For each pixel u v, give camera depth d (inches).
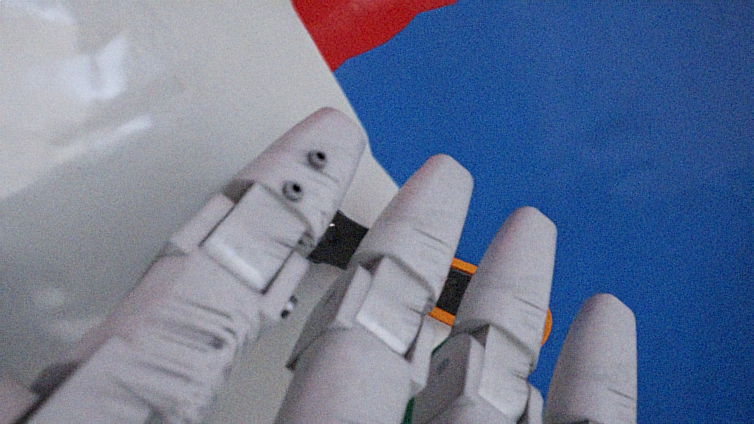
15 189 5.04
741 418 12.21
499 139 7.77
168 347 2.17
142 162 5.53
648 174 9.51
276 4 5.98
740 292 11.50
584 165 8.70
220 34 5.73
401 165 7.03
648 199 9.60
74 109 5.18
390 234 3.57
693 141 10.01
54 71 5.07
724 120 10.39
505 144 7.84
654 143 9.47
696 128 10.00
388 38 6.70
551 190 8.41
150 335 2.15
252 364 6.39
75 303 5.40
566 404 3.81
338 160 3.49
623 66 8.83
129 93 5.39
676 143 9.77
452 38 7.16
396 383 2.84
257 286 2.83
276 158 3.26
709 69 9.95
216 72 5.76
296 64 6.18
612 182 9.08
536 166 8.19
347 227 6.18
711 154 10.34
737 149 10.74
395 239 3.54
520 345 3.75
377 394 2.71
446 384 3.40
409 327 3.24
